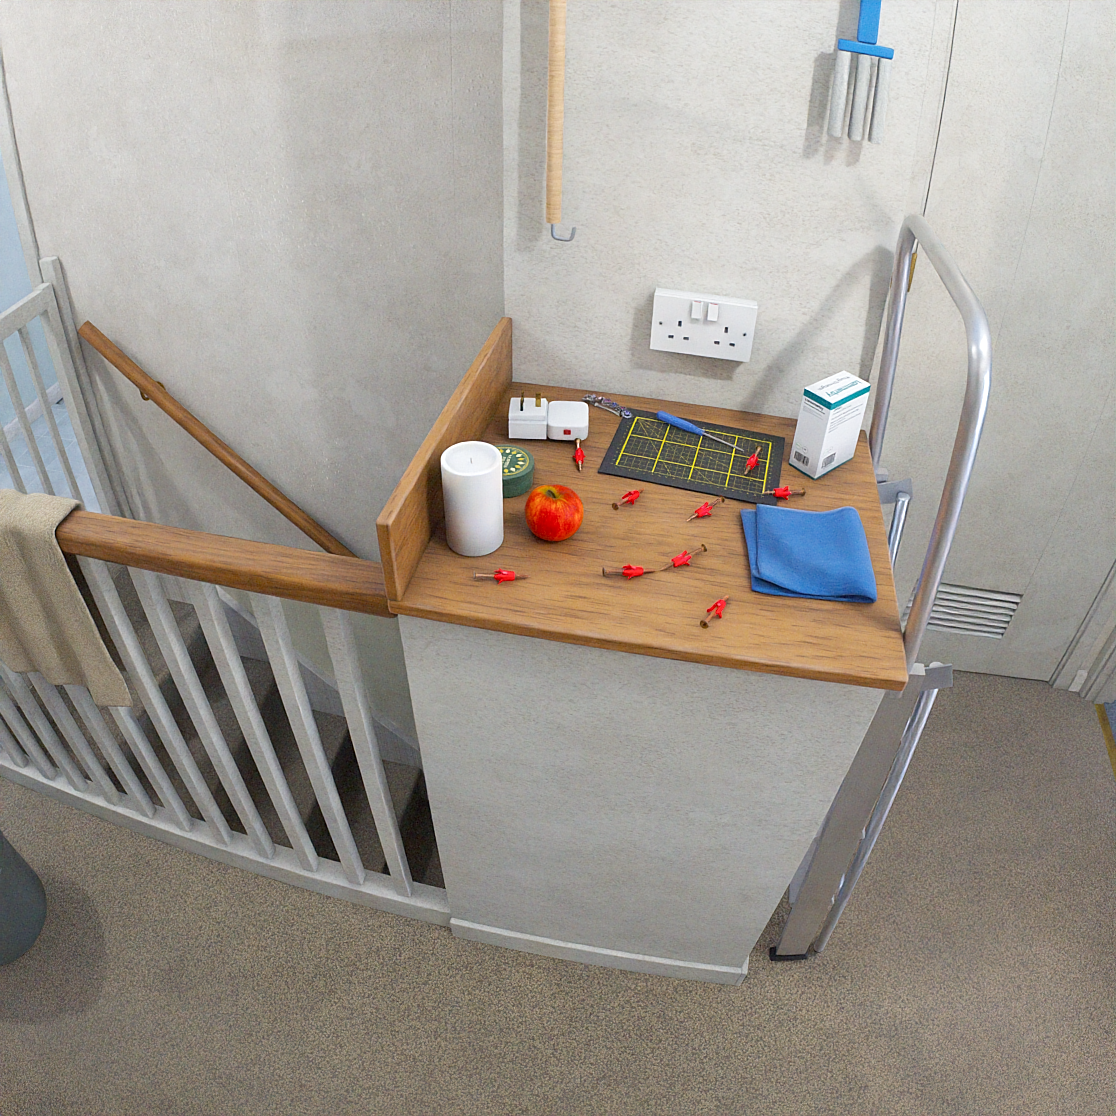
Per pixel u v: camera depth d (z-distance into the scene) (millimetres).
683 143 999
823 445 1053
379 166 1515
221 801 2259
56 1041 1201
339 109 1450
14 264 2686
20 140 1583
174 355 1910
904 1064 1238
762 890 1164
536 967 1436
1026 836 1616
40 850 1538
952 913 1485
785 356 1161
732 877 1153
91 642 1128
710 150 997
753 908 1206
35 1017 1231
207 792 1432
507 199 1100
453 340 1737
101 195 1653
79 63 1441
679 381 1226
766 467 1105
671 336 1160
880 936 1461
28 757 1648
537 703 977
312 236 1640
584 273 1149
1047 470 1604
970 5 1083
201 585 1008
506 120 1026
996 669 1988
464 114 1419
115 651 1235
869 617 885
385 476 2013
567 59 957
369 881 1494
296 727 1164
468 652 945
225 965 1392
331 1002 1356
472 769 1098
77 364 1953
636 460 1110
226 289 1762
